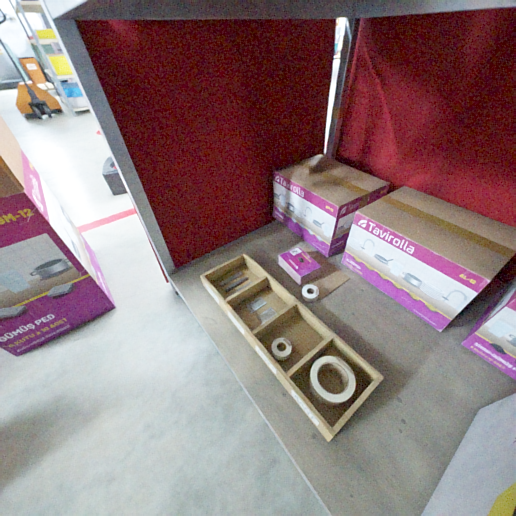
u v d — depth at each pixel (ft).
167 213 2.933
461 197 3.071
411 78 2.874
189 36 2.138
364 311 2.659
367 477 1.674
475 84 2.438
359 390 2.061
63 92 11.331
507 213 2.746
